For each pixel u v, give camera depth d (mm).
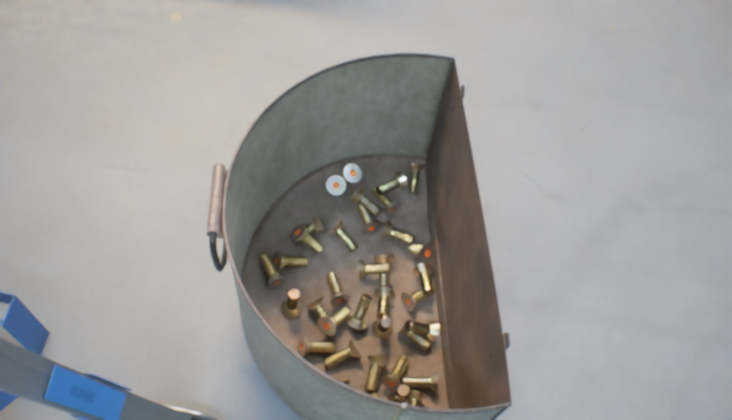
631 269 1011
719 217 1089
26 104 1065
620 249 1029
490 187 1069
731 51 1354
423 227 1011
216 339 879
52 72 1110
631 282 997
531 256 1004
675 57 1313
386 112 941
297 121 857
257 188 861
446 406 856
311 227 957
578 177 1101
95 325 868
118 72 1124
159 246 946
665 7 1409
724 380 919
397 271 965
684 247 1045
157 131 1061
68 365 832
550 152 1125
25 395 540
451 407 839
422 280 930
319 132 921
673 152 1160
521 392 882
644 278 1004
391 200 1006
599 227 1049
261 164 836
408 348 900
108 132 1050
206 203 995
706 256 1040
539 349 920
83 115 1064
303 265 937
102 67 1127
